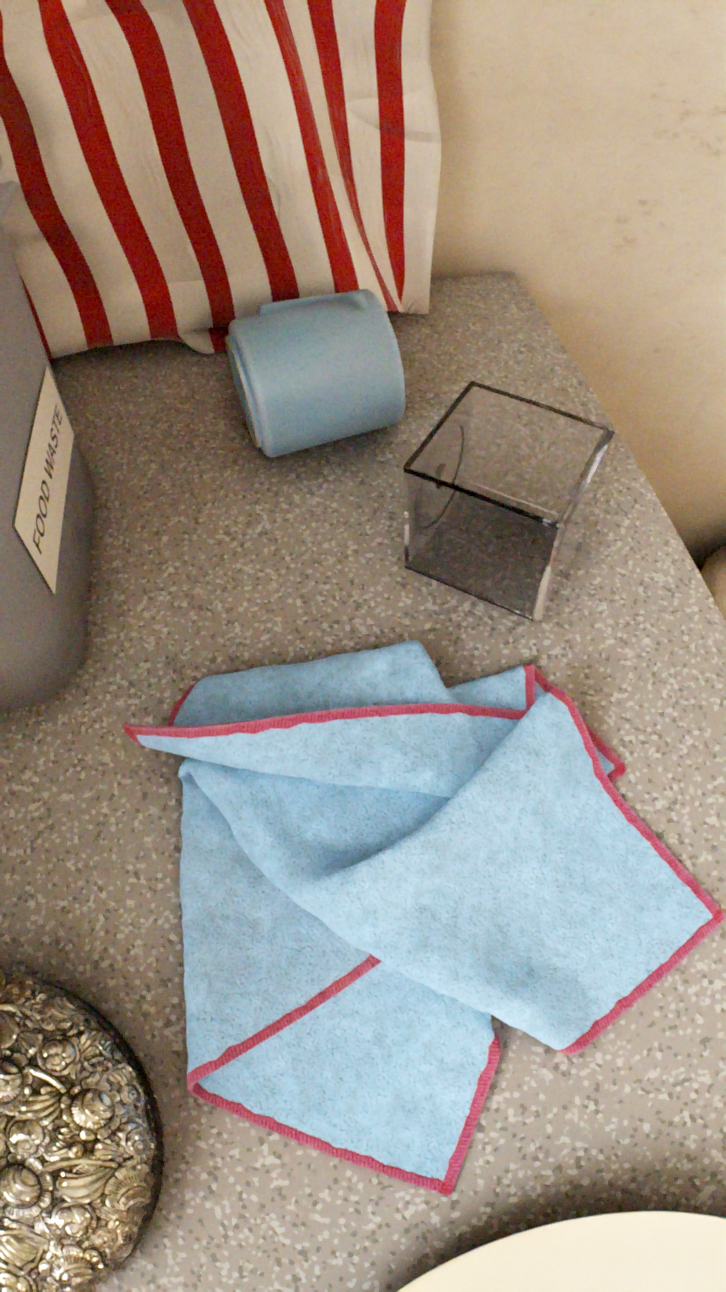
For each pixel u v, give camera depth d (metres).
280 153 0.357
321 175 0.375
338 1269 0.209
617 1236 0.194
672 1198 0.216
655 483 0.844
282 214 0.391
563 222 0.520
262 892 0.286
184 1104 0.244
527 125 0.441
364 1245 0.214
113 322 0.456
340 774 0.295
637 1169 0.223
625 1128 0.232
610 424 0.435
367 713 0.303
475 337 0.490
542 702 0.300
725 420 0.761
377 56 0.342
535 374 0.464
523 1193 0.222
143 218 0.400
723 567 0.897
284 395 0.363
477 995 0.250
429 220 0.441
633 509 0.395
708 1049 0.246
